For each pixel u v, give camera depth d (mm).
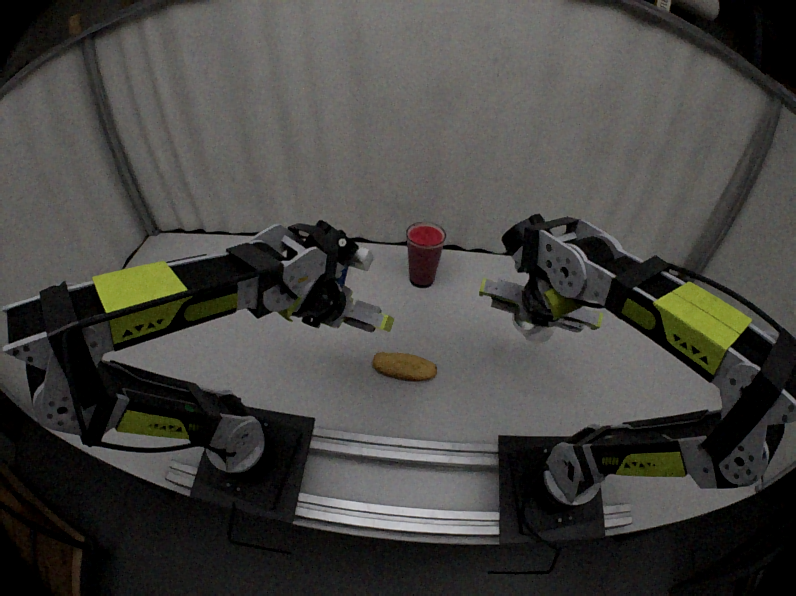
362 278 886
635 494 526
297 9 550
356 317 497
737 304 720
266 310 358
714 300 235
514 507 492
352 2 540
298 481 515
